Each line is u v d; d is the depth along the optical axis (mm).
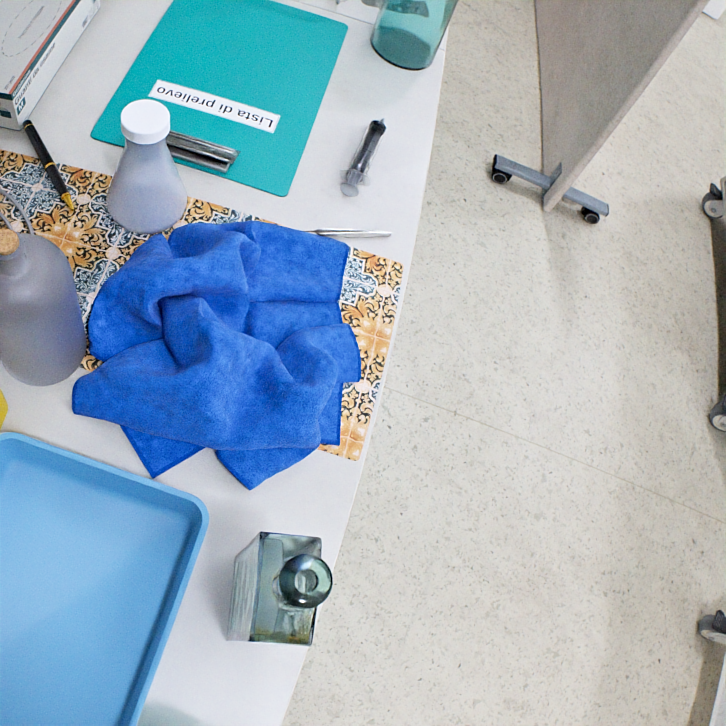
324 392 601
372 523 1539
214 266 624
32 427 663
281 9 820
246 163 743
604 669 1426
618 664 1427
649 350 1661
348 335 669
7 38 725
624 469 1566
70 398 671
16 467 650
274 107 767
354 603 1490
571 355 1653
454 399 1619
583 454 1579
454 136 1847
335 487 647
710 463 1567
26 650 605
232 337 614
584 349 1659
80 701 593
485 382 1631
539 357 1651
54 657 603
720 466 1564
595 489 1553
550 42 1842
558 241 1752
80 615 614
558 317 1684
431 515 1542
